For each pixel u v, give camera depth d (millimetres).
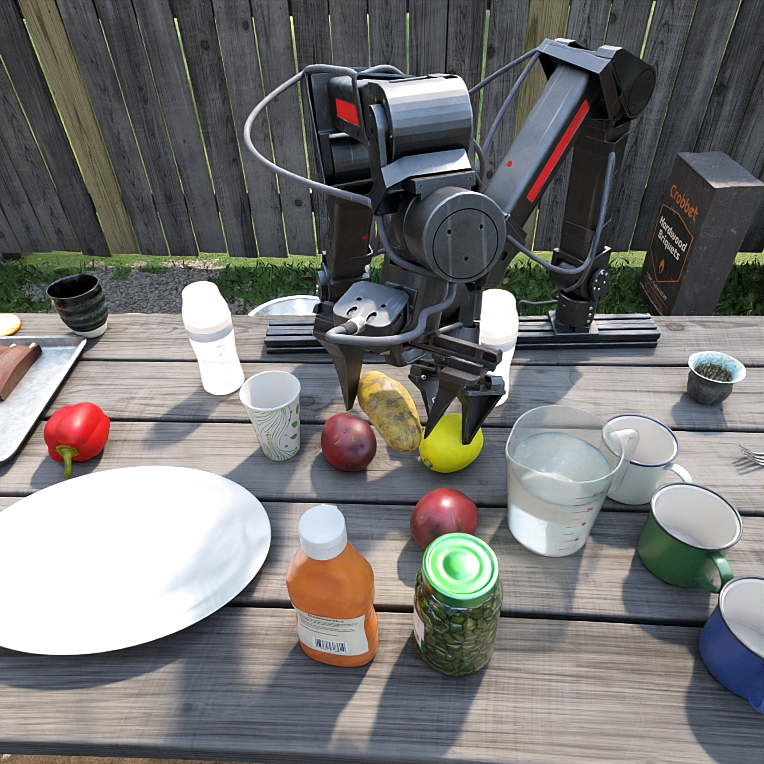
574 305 950
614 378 943
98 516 763
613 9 2088
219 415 910
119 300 2612
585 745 555
